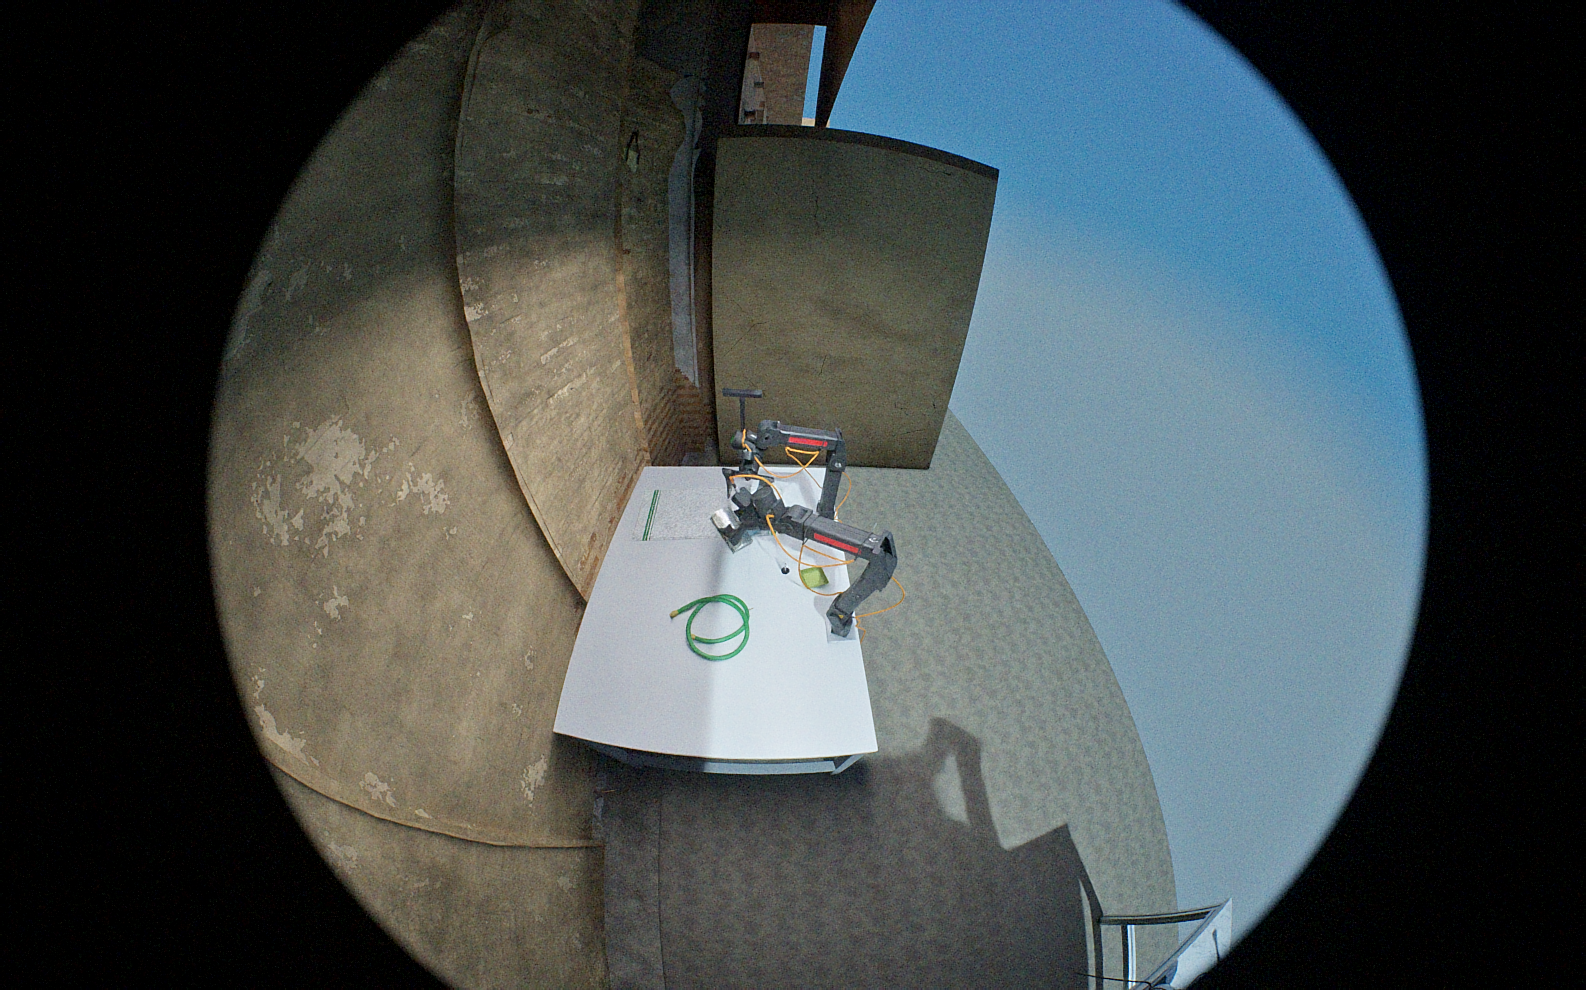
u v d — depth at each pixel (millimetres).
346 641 191
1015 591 2159
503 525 797
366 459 292
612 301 1251
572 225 793
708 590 1179
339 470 218
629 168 1138
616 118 714
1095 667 1669
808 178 1622
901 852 980
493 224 454
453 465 577
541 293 759
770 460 2999
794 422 2782
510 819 476
